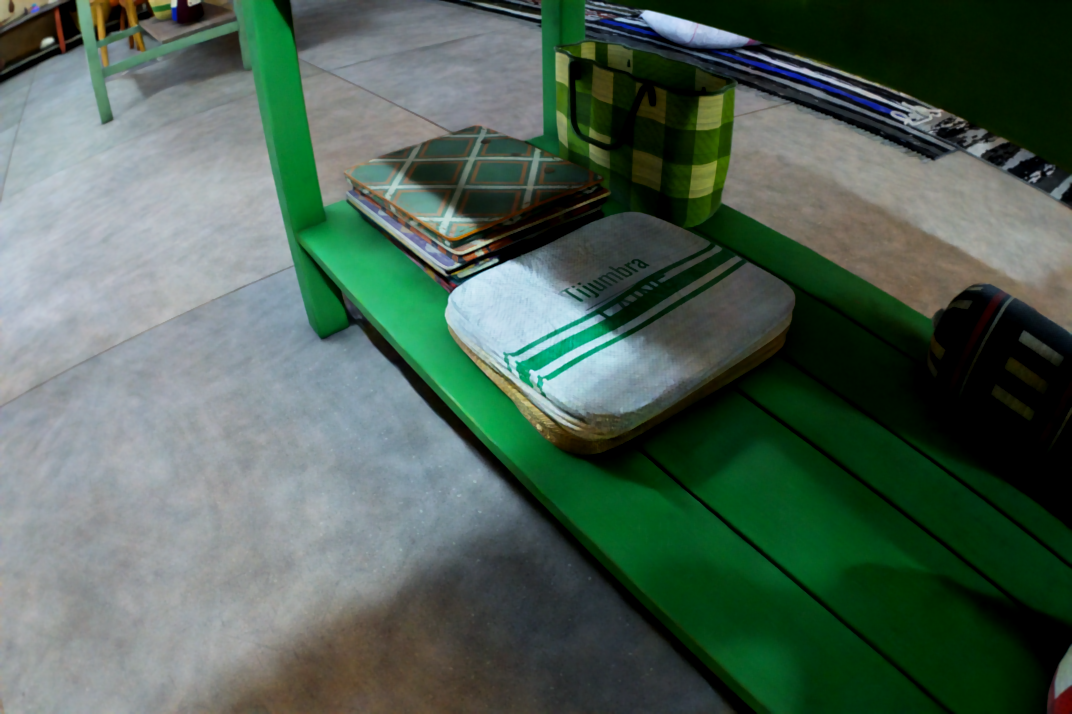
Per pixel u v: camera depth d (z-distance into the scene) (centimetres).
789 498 59.0
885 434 64.5
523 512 83.1
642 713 63.6
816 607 50.5
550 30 106.4
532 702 64.7
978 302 61.8
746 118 184.6
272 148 87.5
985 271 126.2
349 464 88.7
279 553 77.7
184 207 149.1
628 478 61.1
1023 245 136.0
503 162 92.9
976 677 44.1
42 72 343.9
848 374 71.4
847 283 84.7
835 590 51.6
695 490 59.9
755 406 67.8
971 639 46.8
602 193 88.8
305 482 86.2
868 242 132.7
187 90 231.6
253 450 90.3
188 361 104.9
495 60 228.0
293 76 82.0
